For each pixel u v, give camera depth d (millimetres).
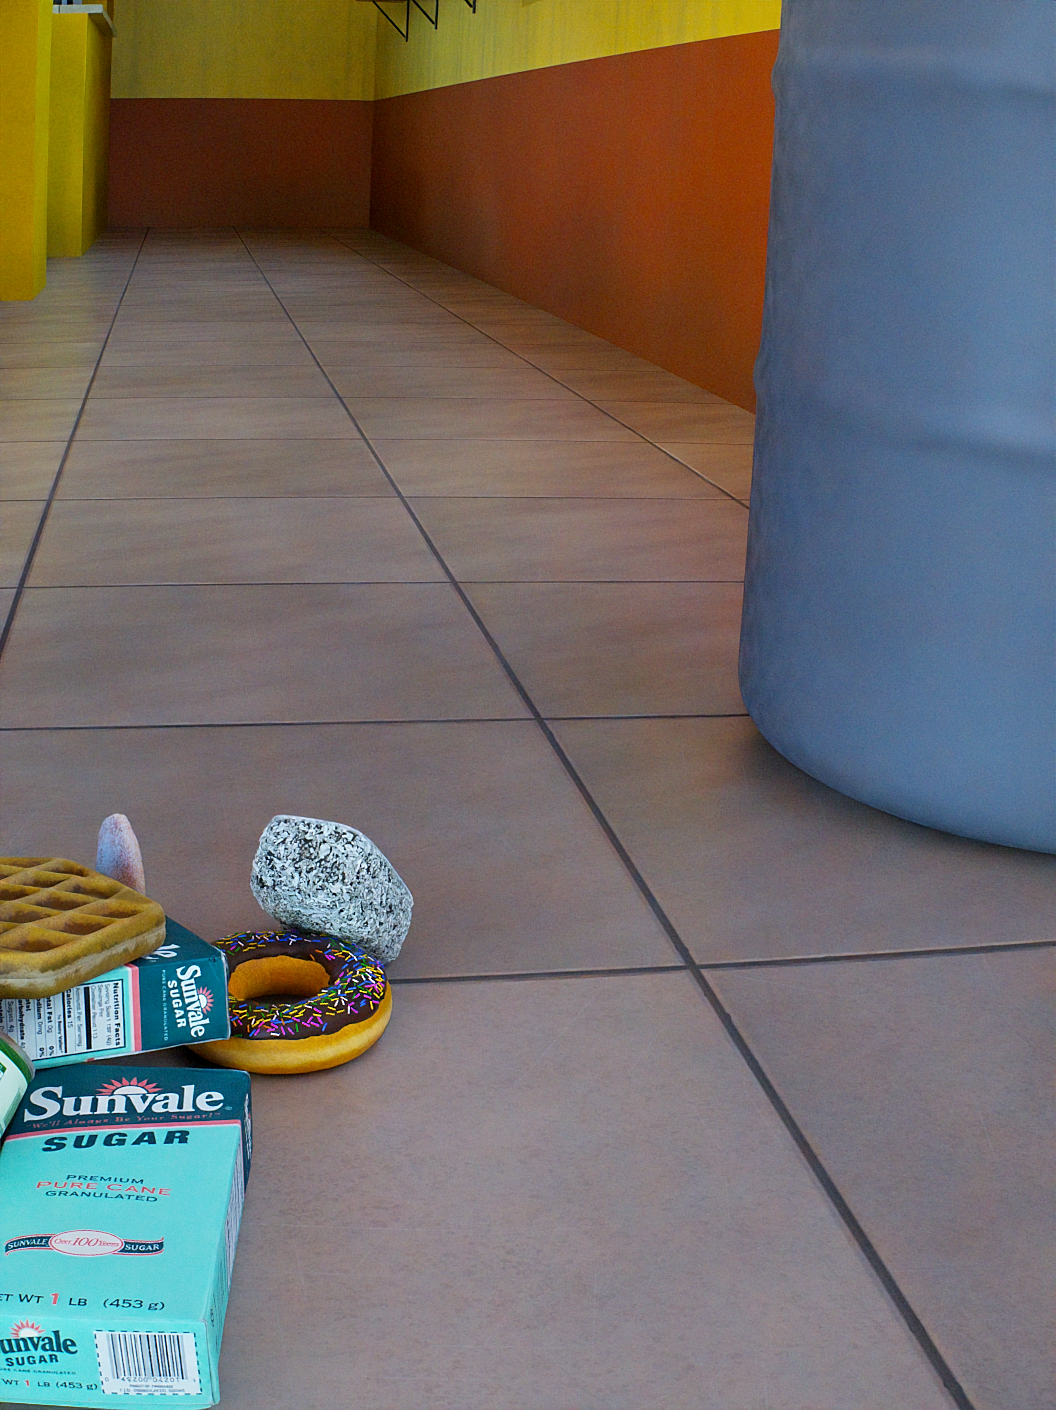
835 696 1085
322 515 1897
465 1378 581
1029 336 942
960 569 1000
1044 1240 669
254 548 1736
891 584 1034
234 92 7870
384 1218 672
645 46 3335
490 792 1124
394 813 1081
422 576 1655
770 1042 824
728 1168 718
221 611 1507
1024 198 921
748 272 2782
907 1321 619
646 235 3378
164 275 5091
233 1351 587
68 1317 532
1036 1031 841
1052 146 905
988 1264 654
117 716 1230
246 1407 558
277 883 823
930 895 997
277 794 1102
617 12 3539
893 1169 720
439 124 5994
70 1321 532
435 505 1971
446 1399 570
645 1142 735
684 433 2553
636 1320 617
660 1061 803
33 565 1639
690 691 1349
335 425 2482
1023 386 951
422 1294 626
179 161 7927
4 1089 601
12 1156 622
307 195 8101
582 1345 602
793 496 1099
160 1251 569
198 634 1437
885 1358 598
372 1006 781
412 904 884
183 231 7593
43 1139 634
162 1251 569
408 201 6811
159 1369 540
